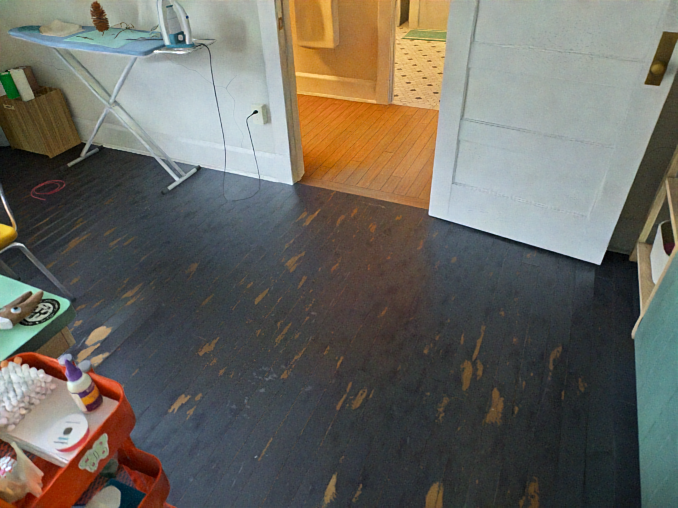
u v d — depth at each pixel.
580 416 1.691
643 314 1.887
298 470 1.569
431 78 4.616
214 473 1.570
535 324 2.044
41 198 3.026
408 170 3.167
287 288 2.280
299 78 4.321
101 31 2.787
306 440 1.653
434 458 1.586
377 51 3.899
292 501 1.491
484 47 2.068
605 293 2.180
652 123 1.882
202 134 3.171
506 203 2.414
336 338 2.019
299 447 1.633
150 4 2.755
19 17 3.252
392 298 2.201
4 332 1.085
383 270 2.361
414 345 1.974
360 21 3.817
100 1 2.891
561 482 1.509
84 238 2.667
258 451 1.626
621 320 2.046
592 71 1.897
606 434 1.633
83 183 3.175
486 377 1.836
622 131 1.954
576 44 1.886
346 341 2.003
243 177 3.167
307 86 4.334
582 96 1.974
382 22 3.733
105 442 0.880
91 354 1.994
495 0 1.957
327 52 4.084
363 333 2.036
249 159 3.103
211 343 2.020
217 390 1.830
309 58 4.186
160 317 2.153
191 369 1.914
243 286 2.302
